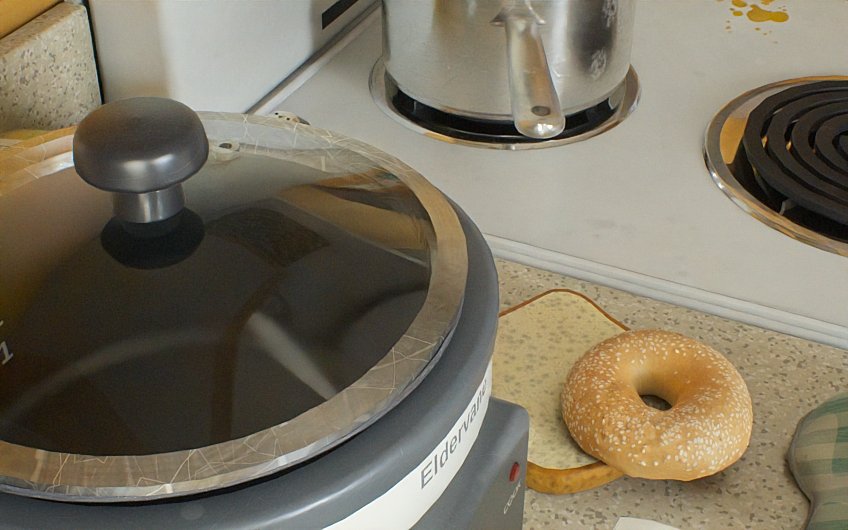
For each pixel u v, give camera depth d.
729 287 0.697
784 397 0.621
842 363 0.642
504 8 0.767
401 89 0.845
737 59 0.918
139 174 0.390
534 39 0.713
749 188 0.775
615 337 0.599
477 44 0.784
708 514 0.559
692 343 0.592
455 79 0.804
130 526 0.352
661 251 0.724
